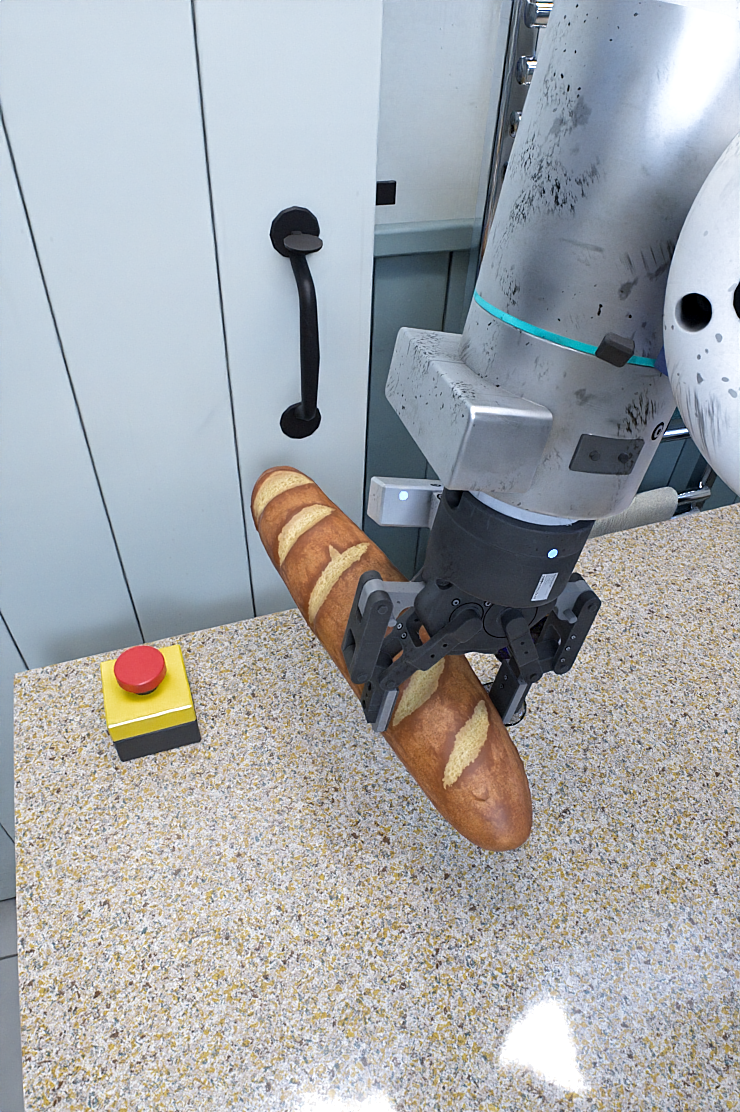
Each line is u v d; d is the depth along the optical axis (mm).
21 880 499
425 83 654
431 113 675
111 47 450
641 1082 419
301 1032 436
